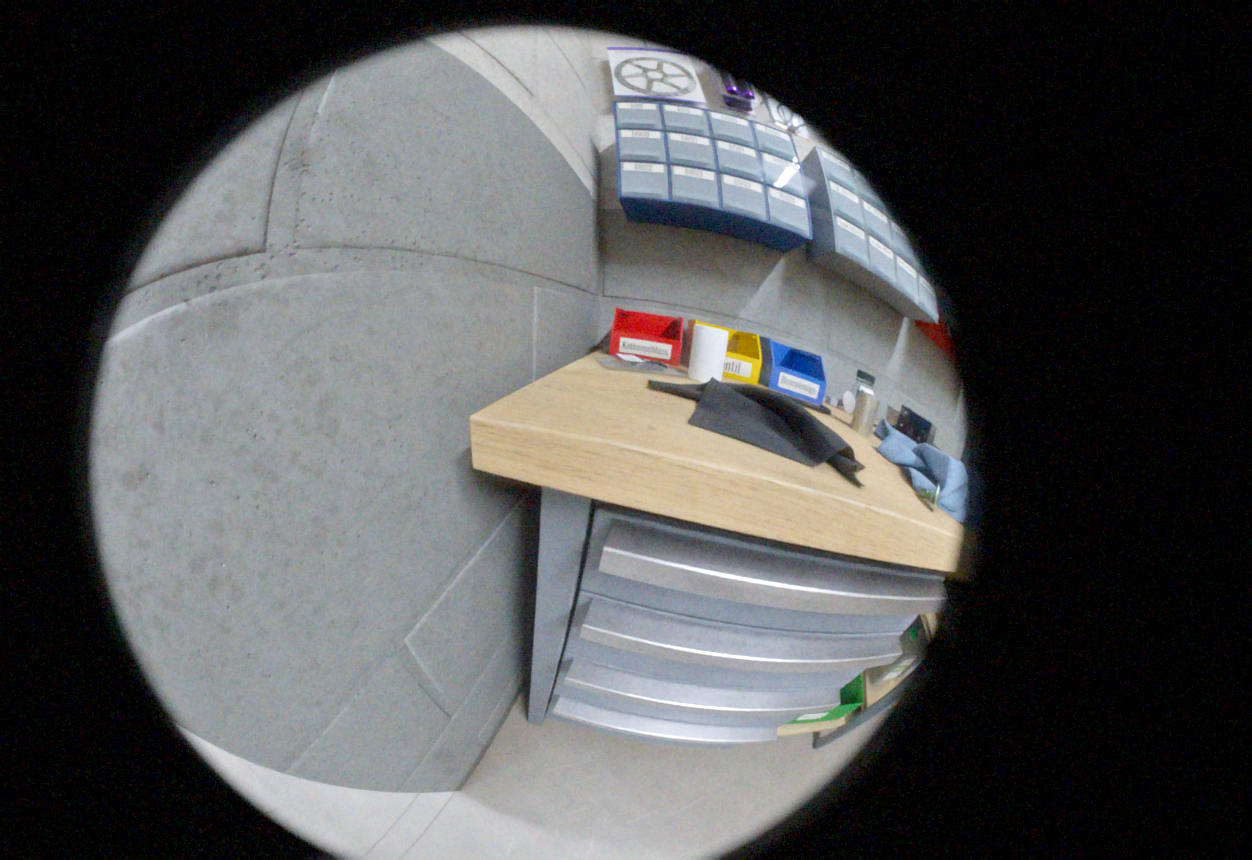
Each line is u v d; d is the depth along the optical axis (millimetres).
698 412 192
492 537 318
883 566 117
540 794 426
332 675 127
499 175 165
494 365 245
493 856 227
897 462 129
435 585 229
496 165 157
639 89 202
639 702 279
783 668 167
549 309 324
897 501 85
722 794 303
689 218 342
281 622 98
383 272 120
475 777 467
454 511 237
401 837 235
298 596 109
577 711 391
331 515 128
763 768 322
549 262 294
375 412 144
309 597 116
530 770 497
